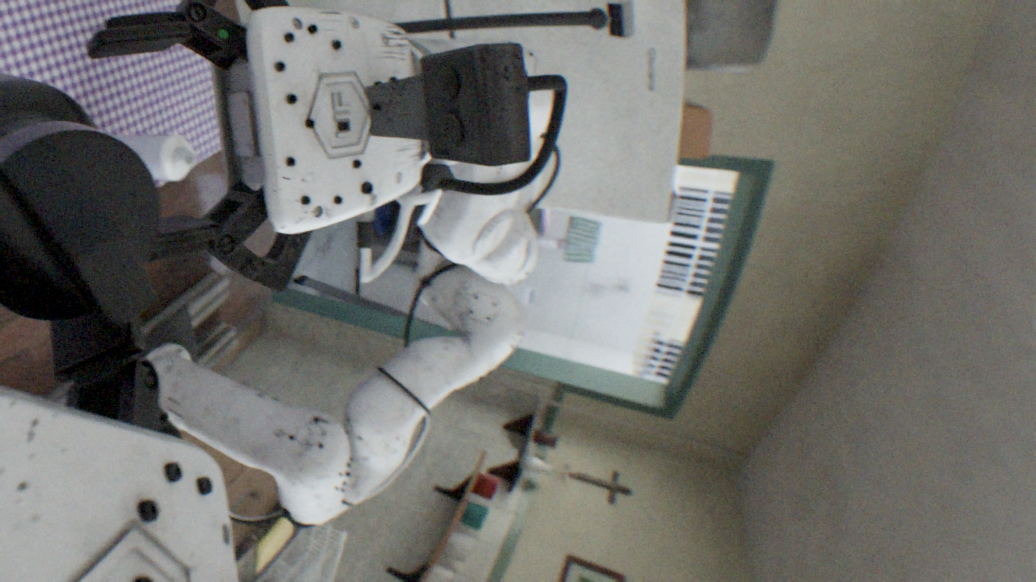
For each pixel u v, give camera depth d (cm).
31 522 5.7
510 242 27.8
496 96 10.4
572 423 89.6
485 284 39.8
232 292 82.1
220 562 8.0
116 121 63.2
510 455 99.7
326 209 18.0
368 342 175.6
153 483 7.9
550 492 77.2
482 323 38.5
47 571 5.3
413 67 17.4
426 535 96.5
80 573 5.7
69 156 11.5
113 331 13.1
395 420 40.3
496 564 71.7
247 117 19.3
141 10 63.5
